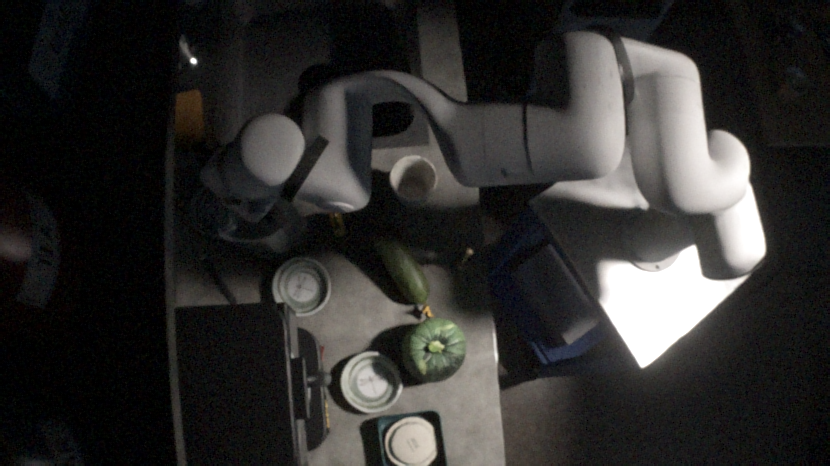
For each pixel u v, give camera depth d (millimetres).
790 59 1439
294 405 723
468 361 1082
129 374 360
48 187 382
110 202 382
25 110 373
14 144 388
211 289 1090
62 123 392
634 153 656
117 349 363
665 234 1009
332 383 1065
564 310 1702
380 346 1082
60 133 391
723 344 2019
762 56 1434
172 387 364
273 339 731
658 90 632
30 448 258
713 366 2002
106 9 412
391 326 1090
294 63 1365
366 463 1039
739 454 1938
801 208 1656
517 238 1360
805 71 1435
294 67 1363
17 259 285
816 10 1486
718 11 2251
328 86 687
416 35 1204
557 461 1922
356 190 688
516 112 608
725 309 1975
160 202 383
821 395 1988
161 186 386
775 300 2059
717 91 2221
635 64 625
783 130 1391
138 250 376
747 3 1468
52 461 274
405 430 1029
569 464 1921
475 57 2199
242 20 1372
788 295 2065
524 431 1940
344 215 1127
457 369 1021
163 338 366
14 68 321
